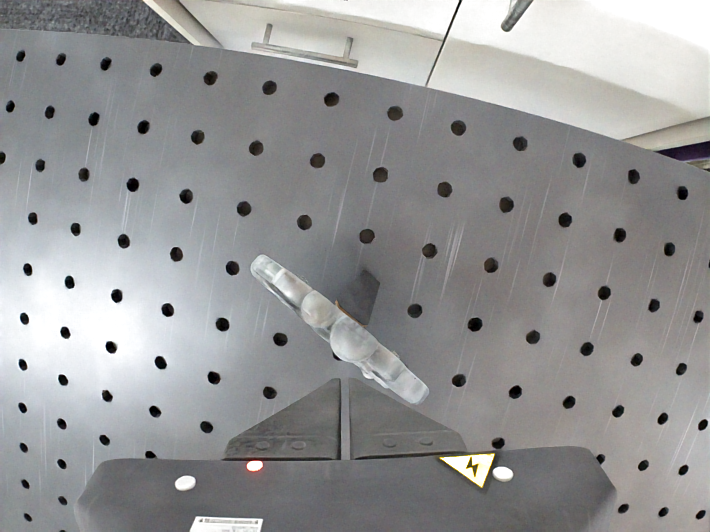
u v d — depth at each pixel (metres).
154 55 0.335
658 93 0.501
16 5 1.062
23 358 0.379
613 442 0.350
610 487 0.103
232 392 0.366
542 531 0.088
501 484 0.106
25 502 0.404
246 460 0.131
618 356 0.340
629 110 0.597
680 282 0.329
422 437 0.138
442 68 0.659
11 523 0.410
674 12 0.320
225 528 0.093
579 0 0.361
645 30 0.369
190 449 0.377
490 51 0.545
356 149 0.335
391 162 0.334
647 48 0.402
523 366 0.347
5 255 0.367
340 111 0.332
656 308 0.336
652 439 0.347
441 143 0.330
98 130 0.346
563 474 0.108
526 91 0.659
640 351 0.339
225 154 0.342
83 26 1.059
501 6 0.420
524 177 0.329
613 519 0.360
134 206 0.352
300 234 0.346
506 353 0.347
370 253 0.344
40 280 0.367
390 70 0.730
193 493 0.106
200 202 0.348
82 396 0.379
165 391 0.371
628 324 0.337
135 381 0.372
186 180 0.346
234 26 0.659
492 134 0.326
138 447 0.381
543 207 0.330
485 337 0.346
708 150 0.673
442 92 0.325
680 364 0.347
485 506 0.099
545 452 0.119
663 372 0.339
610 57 0.454
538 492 0.102
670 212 0.323
